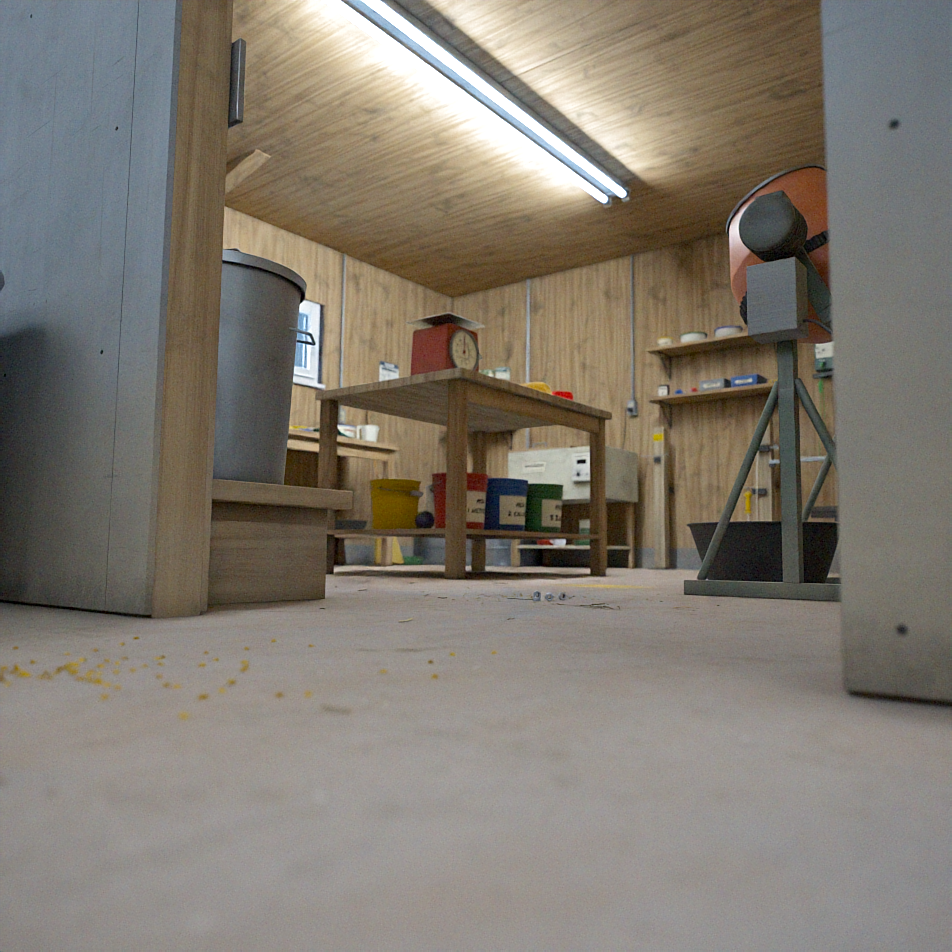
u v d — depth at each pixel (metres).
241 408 1.628
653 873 0.270
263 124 4.320
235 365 1.623
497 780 0.378
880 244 0.621
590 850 0.291
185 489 1.289
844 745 0.456
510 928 0.230
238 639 0.958
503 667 0.750
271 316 1.682
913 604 0.587
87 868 0.269
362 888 0.256
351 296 6.241
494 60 3.735
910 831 0.315
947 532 0.577
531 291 6.706
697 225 5.583
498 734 0.474
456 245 5.997
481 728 0.490
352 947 0.218
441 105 4.117
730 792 0.363
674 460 5.791
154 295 1.282
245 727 0.485
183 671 0.703
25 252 1.602
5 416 1.595
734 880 0.265
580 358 6.354
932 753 0.440
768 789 0.369
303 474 5.770
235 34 3.568
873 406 0.615
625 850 0.291
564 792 0.361
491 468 6.807
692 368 5.766
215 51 1.378
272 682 0.650
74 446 1.406
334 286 6.104
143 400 1.276
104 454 1.338
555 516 3.838
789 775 0.393
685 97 4.020
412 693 0.607
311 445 5.108
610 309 6.224
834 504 5.096
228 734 0.466
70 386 1.434
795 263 1.931
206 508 1.317
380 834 0.305
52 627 1.076
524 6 3.363
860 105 0.639
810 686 0.661
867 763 0.417
